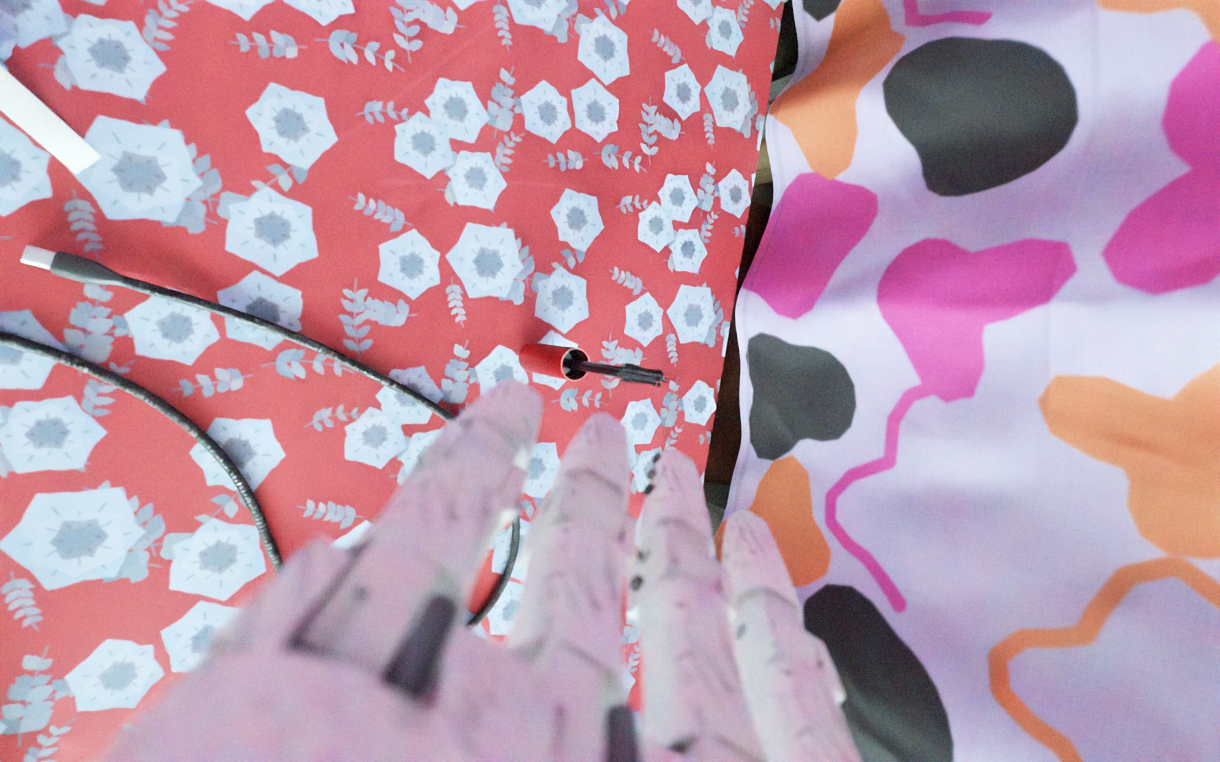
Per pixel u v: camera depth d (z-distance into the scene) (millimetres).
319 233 273
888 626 313
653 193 374
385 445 298
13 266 219
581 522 84
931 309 308
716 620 85
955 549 300
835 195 387
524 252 329
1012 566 278
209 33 244
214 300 253
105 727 247
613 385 371
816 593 352
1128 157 259
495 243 320
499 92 313
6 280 218
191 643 261
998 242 289
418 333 302
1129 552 247
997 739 259
